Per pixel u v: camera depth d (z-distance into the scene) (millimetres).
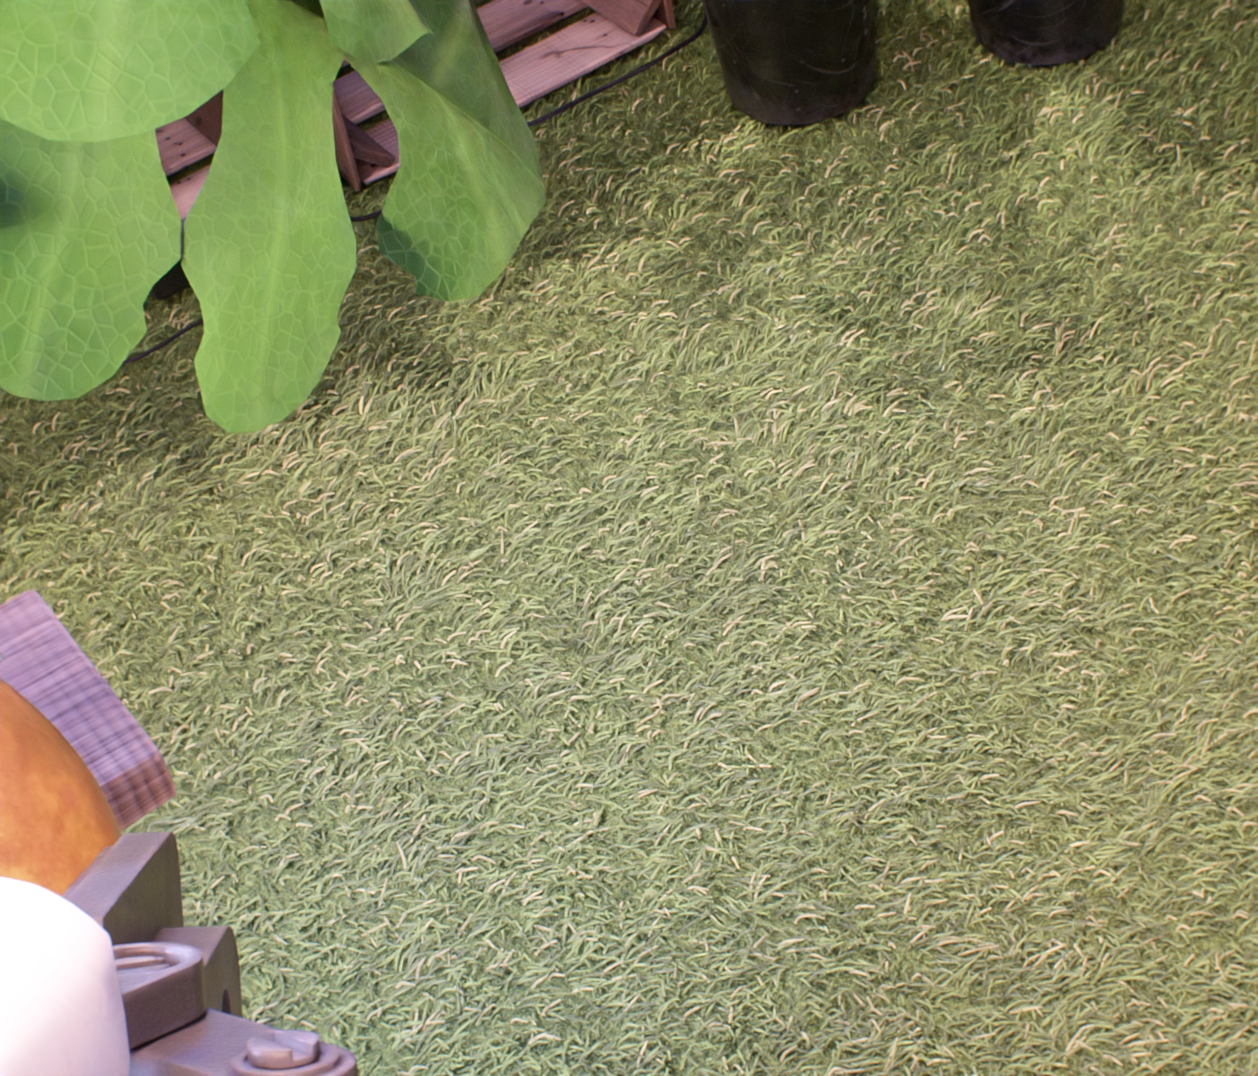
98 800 285
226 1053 222
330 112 505
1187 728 1893
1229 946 1750
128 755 772
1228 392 2126
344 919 1891
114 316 458
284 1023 1839
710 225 2406
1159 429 2121
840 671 1991
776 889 1835
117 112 422
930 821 1859
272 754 2026
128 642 2147
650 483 2172
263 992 1862
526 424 2260
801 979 1782
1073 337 2204
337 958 1873
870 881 1842
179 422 2343
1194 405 2136
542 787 1949
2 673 806
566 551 2121
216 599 2167
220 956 260
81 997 187
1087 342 2214
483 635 2084
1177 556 2017
